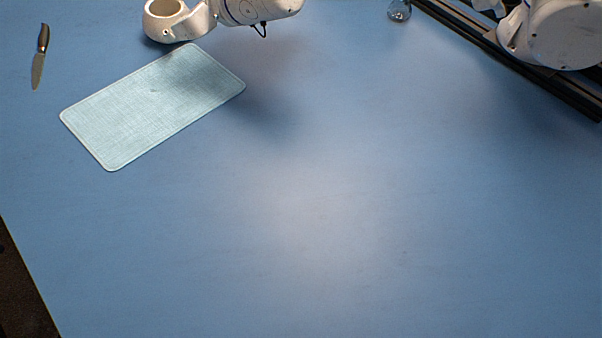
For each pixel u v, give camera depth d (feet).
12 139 3.207
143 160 3.118
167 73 3.611
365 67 3.700
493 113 3.425
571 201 2.978
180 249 2.735
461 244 2.784
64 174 3.040
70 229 2.802
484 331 2.480
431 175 3.082
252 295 2.577
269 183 3.024
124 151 3.150
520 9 3.446
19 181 3.002
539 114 3.426
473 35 3.873
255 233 2.806
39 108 3.382
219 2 3.041
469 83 3.610
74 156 3.129
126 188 2.983
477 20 3.869
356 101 3.475
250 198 2.953
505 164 3.147
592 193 3.018
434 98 3.507
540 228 2.858
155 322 2.480
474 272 2.679
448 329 2.483
